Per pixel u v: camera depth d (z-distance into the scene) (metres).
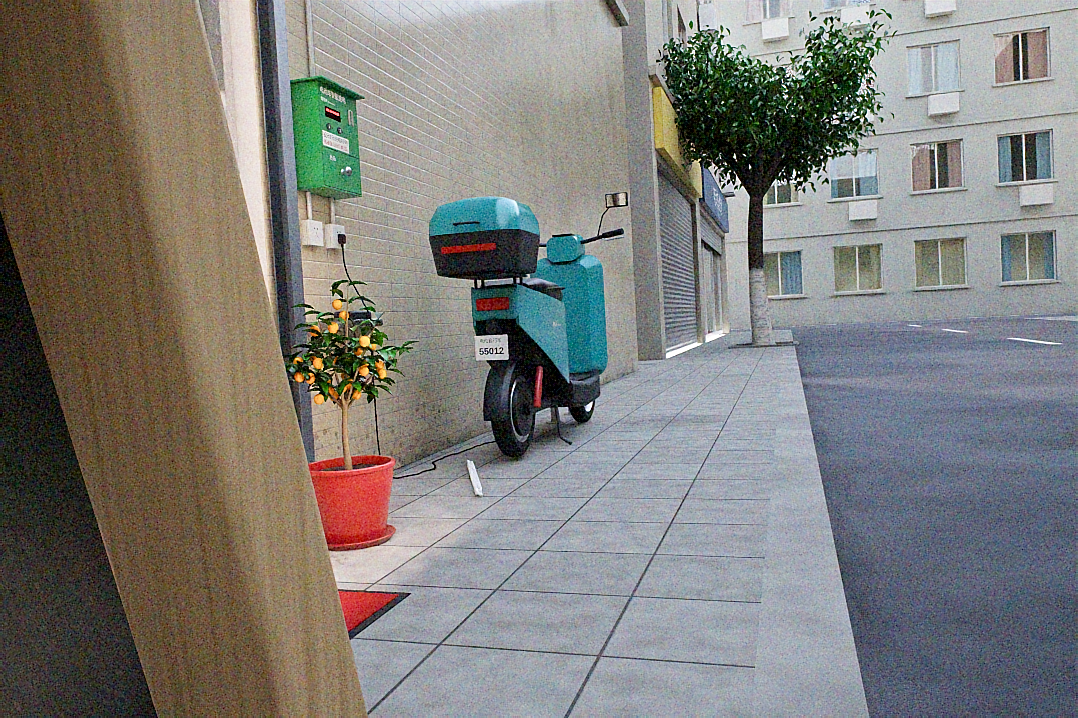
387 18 3.455
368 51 3.281
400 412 3.418
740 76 12.518
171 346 0.136
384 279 3.331
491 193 4.601
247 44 2.562
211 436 0.139
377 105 3.336
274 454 0.151
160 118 0.130
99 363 0.145
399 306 3.450
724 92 11.692
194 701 0.162
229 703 0.158
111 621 0.180
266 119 2.566
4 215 0.144
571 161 6.393
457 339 4.040
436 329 3.803
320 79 2.709
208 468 0.141
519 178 5.105
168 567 0.153
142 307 0.136
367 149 3.239
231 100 2.567
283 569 0.152
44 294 0.145
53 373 0.151
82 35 0.124
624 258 8.338
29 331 0.163
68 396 0.151
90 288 0.140
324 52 2.961
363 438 3.114
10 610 0.197
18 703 0.208
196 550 0.148
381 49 3.390
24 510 0.182
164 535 0.151
